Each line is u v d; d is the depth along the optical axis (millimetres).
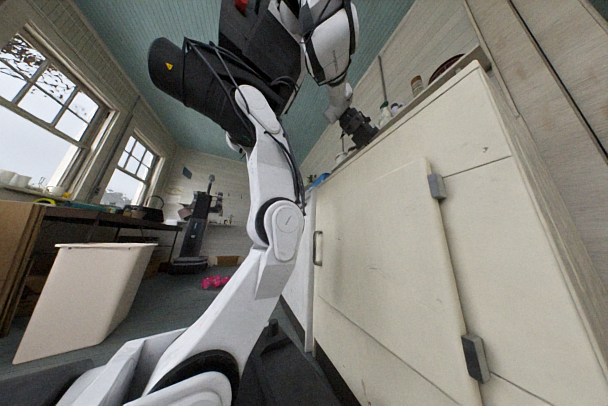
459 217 248
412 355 255
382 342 310
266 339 473
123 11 1329
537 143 578
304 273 777
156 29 1436
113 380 199
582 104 516
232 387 246
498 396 187
